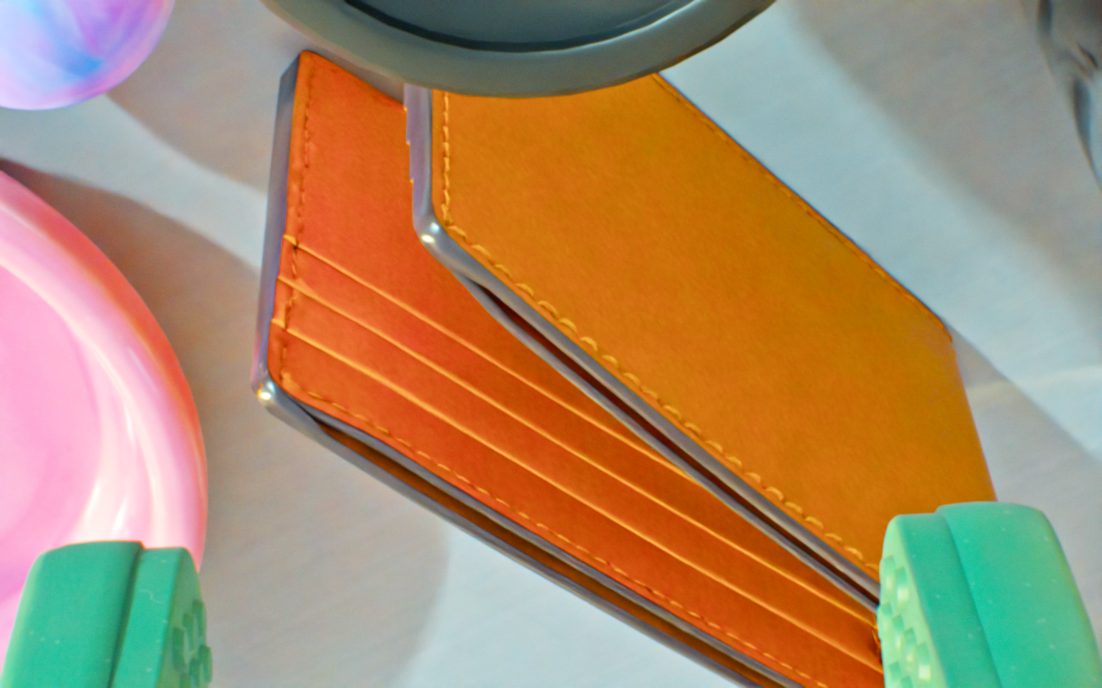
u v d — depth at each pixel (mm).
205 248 328
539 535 258
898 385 307
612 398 248
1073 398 350
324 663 378
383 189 290
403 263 279
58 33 267
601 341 247
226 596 368
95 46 270
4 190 292
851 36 311
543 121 271
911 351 320
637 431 249
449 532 362
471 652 378
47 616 153
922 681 152
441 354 270
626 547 269
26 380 330
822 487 268
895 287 333
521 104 269
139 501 333
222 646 375
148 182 321
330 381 252
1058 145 323
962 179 326
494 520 256
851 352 302
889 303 326
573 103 282
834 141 321
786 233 312
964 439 313
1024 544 157
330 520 359
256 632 373
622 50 190
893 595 160
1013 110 319
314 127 290
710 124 316
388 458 253
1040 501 362
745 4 188
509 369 278
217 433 348
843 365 296
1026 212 329
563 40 191
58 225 296
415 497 253
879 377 304
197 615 163
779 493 257
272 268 261
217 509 357
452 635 375
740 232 298
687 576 274
